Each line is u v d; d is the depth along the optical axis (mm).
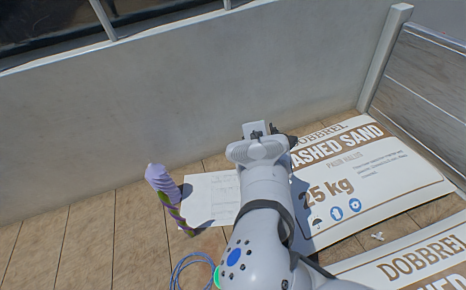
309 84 806
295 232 599
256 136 307
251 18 586
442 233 536
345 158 679
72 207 852
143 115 691
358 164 658
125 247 719
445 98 638
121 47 542
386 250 545
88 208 839
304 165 680
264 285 174
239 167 371
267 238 200
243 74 696
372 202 599
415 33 657
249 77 710
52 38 583
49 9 542
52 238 778
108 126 681
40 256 741
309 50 707
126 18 601
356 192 607
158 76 619
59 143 671
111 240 742
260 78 725
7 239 802
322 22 654
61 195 820
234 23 582
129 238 737
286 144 307
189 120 757
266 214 237
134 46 549
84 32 595
